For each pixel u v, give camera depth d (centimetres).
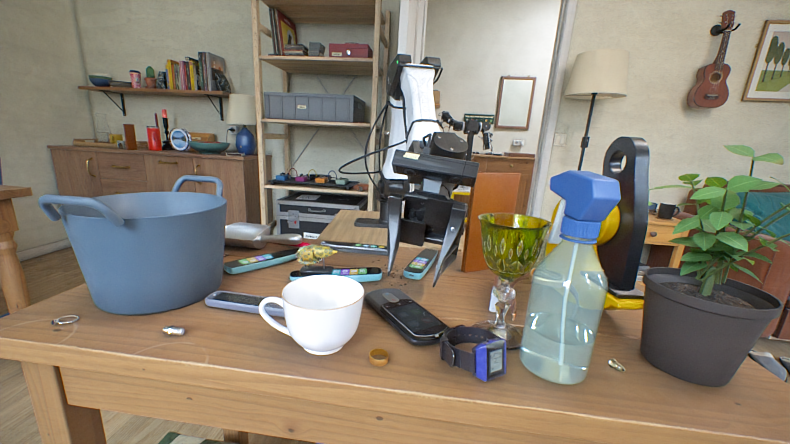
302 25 254.3
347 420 38.3
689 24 224.1
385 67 249.1
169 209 55.6
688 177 37.3
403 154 50.3
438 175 49.6
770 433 29.9
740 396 34.3
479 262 64.1
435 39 427.9
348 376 34.3
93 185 260.8
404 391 32.7
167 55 272.7
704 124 237.6
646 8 224.9
